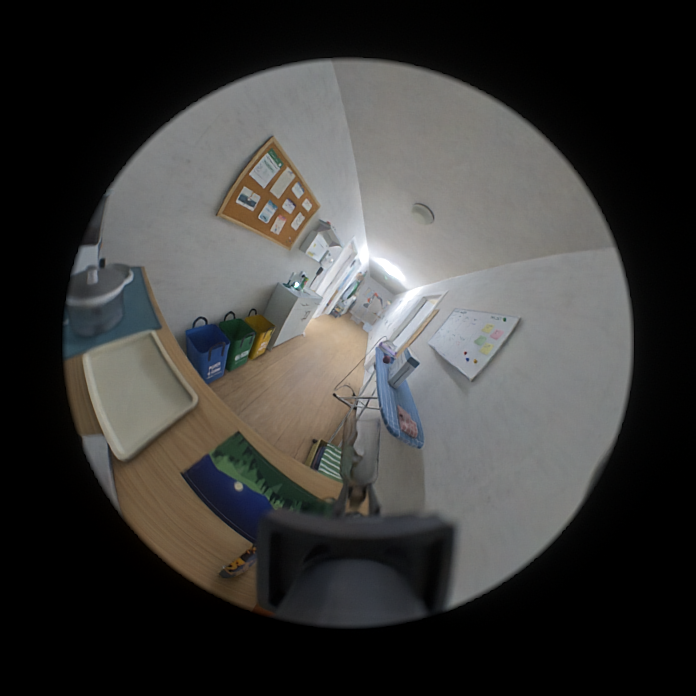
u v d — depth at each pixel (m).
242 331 1.212
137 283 0.170
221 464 0.150
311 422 1.260
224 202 0.388
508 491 0.151
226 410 0.240
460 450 0.437
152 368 0.146
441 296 1.805
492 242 0.679
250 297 1.174
